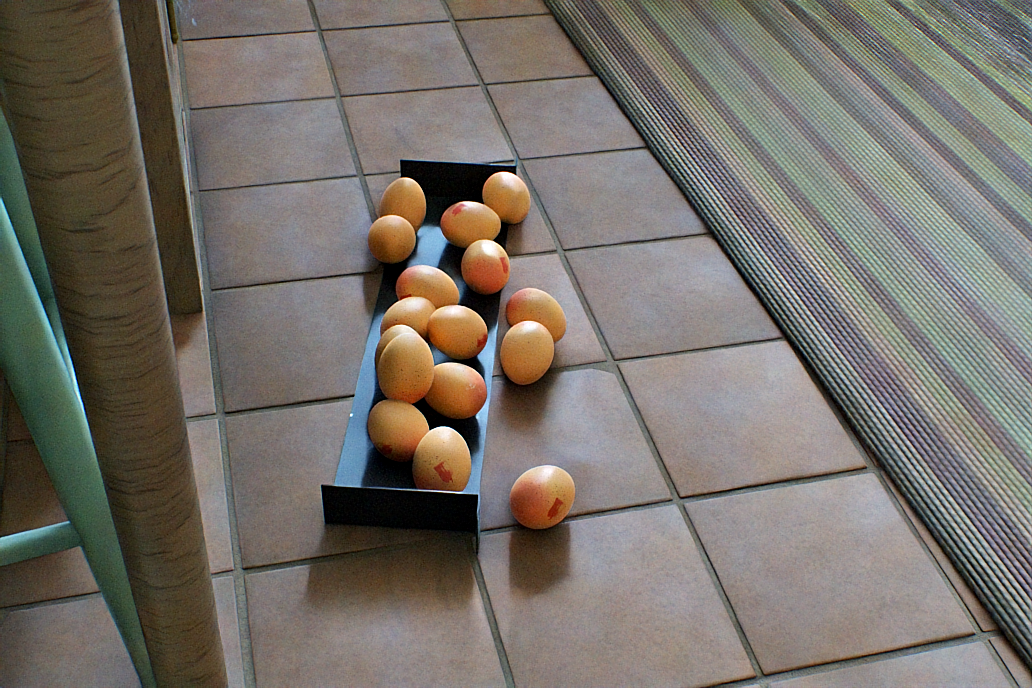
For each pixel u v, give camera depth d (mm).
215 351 1070
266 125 1350
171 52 1194
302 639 846
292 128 1347
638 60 1486
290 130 1344
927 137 1379
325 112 1376
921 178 1313
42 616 851
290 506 936
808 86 1456
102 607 859
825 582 903
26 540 712
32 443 978
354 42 1504
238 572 890
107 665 824
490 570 898
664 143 1345
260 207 1232
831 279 1171
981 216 1264
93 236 416
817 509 957
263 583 881
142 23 925
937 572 916
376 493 899
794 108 1415
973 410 1041
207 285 1138
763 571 909
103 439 480
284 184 1269
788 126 1384
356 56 1477
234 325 1093
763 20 1583
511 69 1470
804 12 1606
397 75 1447
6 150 786
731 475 981
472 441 992
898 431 1018
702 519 944
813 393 1058
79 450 685
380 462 972
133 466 487
